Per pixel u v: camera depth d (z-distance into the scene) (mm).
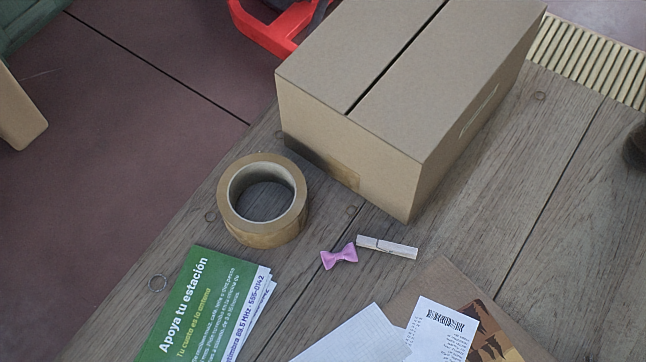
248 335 690
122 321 700
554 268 720
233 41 1818
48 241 1537
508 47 675
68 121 1699
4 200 1591
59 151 1655
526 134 804
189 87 1749
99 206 1579
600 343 680
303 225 741
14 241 1538
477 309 693
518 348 672
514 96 831
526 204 758
